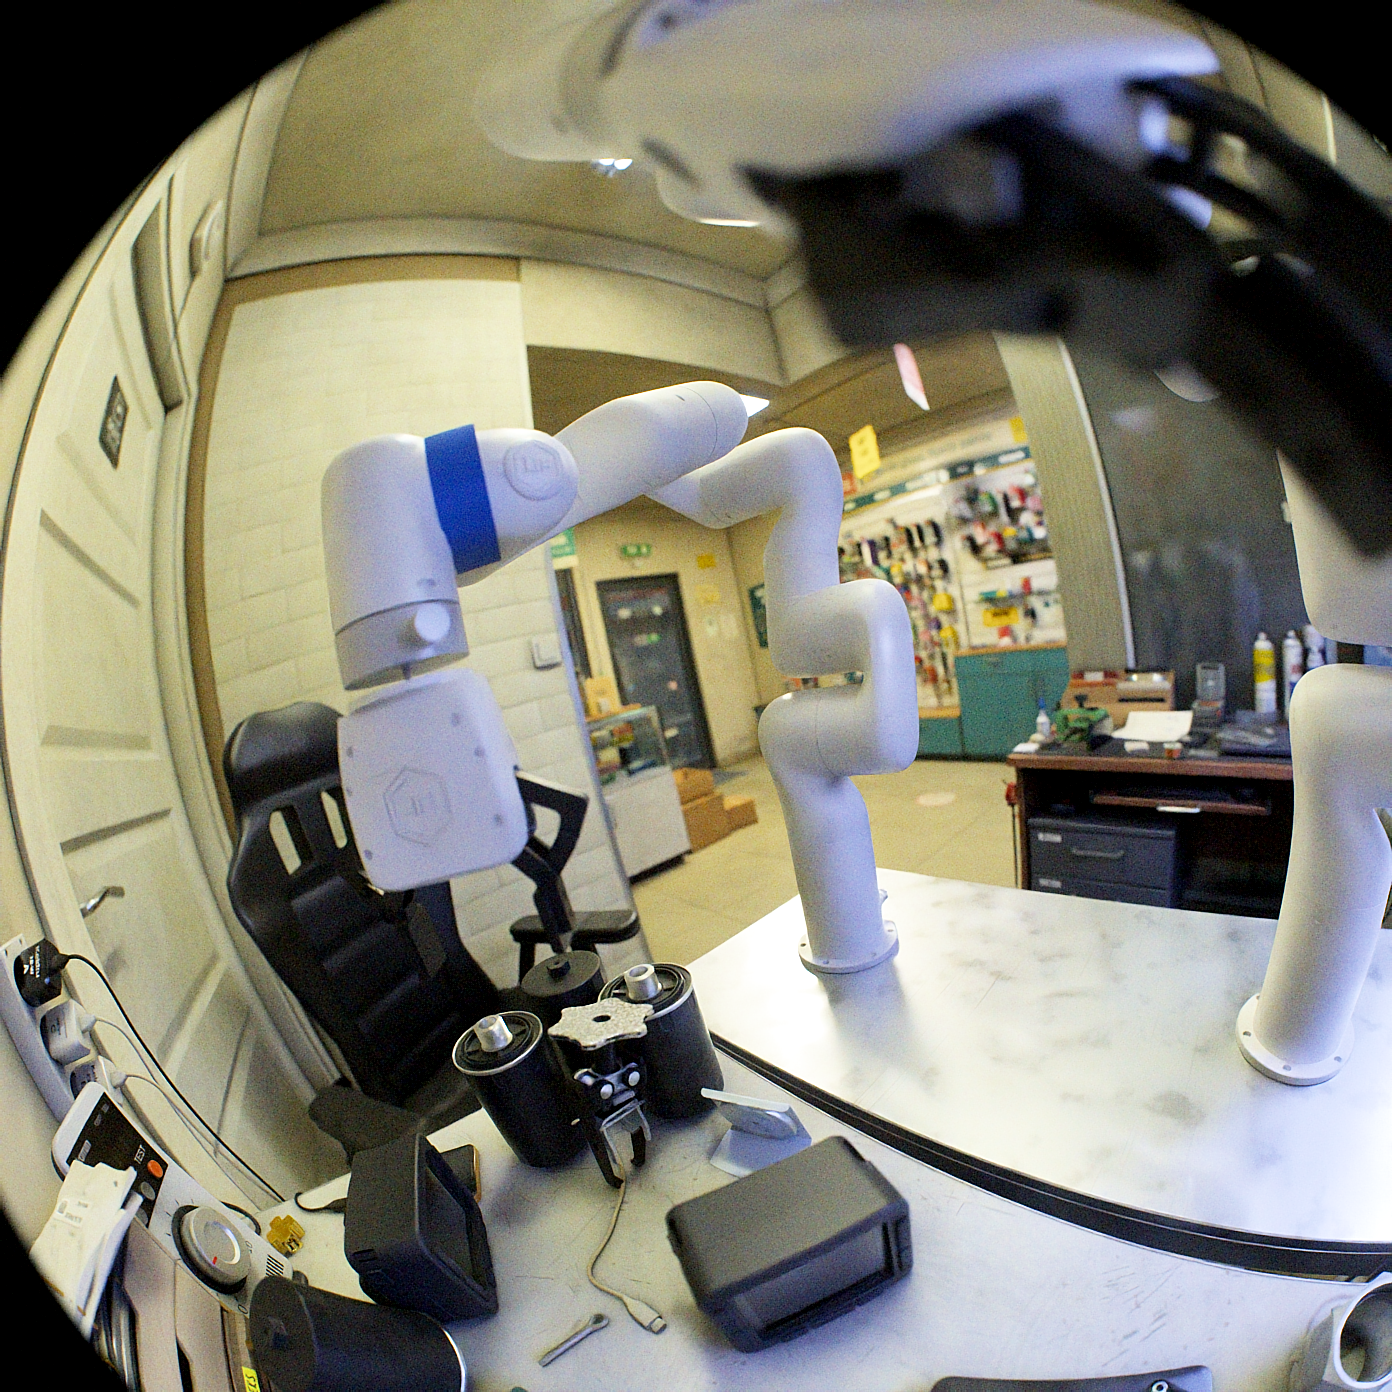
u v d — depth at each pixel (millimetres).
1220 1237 187
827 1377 175
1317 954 248
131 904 380
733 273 1597
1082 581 1481
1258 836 1231
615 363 1494
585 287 1281
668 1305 232
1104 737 1213
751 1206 221
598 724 2774
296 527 877
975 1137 342
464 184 680
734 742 5974
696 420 375
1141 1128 294
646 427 342
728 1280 178
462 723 235
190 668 718
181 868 610
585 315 1311
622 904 1635
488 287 1054
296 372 739
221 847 776
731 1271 183
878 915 623
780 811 3892
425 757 232
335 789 808
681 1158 361
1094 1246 212
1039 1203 294
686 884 2902
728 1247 197
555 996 396
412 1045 820
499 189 769
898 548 4251
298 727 716
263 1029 755
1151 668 1392
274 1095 647
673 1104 387
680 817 3147
